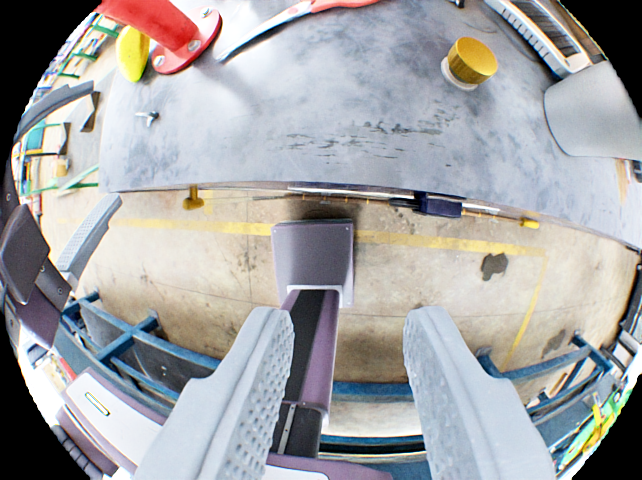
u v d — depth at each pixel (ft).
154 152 0.599
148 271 4.626
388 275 4.058
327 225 3.116
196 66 0.510
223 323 4.714
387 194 1.205
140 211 4.221
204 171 0.605
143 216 4.245
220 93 0.537
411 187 0.569
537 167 0.499
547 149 0.474
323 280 3.323
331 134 0.552
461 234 3.739
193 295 4.612
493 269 3.831
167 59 0.477
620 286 3.335
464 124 0.505
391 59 0.476
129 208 4.238
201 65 0.509
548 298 3.855
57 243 5.268
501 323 4.125
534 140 0.477
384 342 4.442
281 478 0.288
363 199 2.168
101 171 0.636
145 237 4.381
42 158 4.242
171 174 0.615
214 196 3.969
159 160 0.606
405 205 0.779
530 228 3.529
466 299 4.047
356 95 0.518
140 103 0.550
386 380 4.740
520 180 0.521
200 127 0.569
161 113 0.560
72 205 4.527
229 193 3.930
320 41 0.476
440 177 0.553
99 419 0.249
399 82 0.495
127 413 0.338
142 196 4.118
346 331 4.440
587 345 3.208
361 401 3.574
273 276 4.266
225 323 4.706
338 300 3.041
